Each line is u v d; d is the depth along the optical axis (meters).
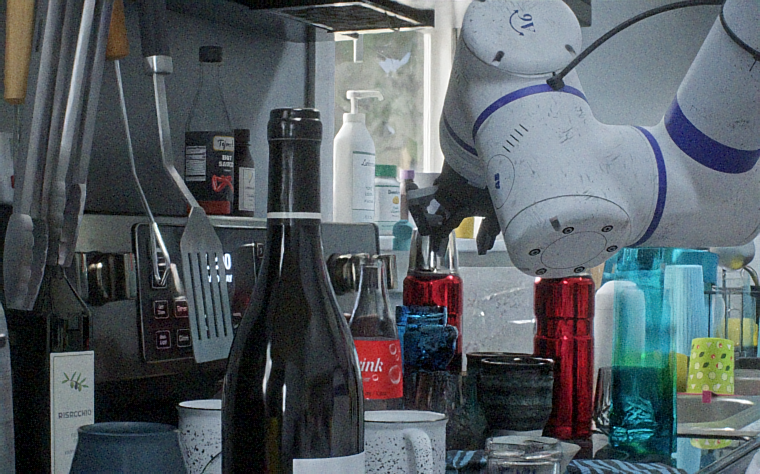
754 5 1.101
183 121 1.784
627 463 1.481
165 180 1.750
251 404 0.819
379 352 1.346
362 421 0.845
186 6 1.713
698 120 1.170
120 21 1.142
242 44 1.909
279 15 1.788
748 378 2.590
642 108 3.637
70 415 1.183
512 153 1.171
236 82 1.896
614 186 1.164
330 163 2.096
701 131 1.171
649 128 1.222
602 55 3.335
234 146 1.765
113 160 1.654
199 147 1.670
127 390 1.457
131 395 1.475
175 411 1.594
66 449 1.178
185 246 1.066
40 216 1.107
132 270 1.377
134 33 1.689
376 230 1.962
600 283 3.031
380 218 2.282
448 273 1.780
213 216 1.605
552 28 1.215
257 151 1.945
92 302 1.381
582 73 3.199
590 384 1.734
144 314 1.460
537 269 1.182
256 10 1.720
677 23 3.971
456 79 1.252
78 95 1.110
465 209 1.407
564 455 1.274
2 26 1.474
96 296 1.374
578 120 1.182
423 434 1.207
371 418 1.295
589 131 1.183
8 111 1.485
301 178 0.843
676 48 3.956
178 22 1.773
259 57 1.949
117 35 1.140
